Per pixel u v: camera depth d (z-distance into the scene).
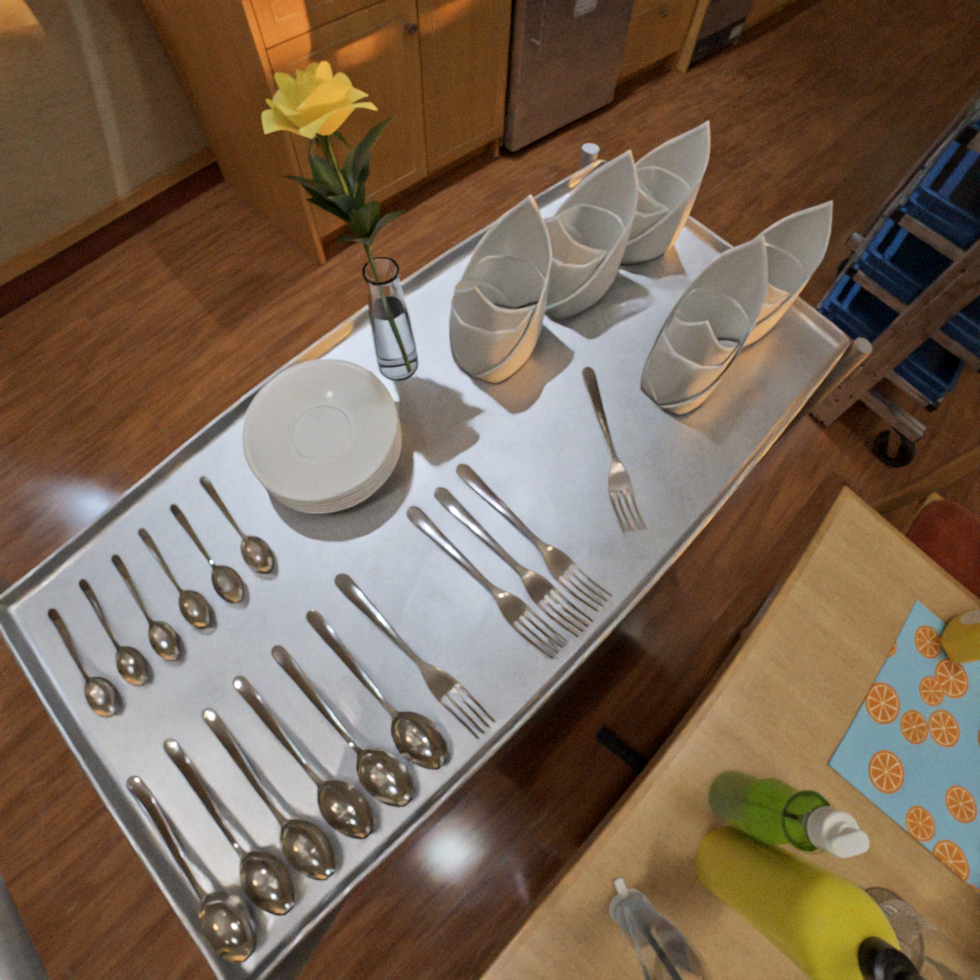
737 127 2.172
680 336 0.516
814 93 2.349
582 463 0.574
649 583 0.512
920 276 1.232
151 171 1.650
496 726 0.473
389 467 0.530
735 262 0.530
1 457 1.408
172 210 1.794
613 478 0.561
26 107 1.317
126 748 0.441
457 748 0.464
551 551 0.527
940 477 1.007
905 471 1.559
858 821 0.556
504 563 0.530
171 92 1.524
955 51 2.592
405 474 0.558
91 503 1.375
